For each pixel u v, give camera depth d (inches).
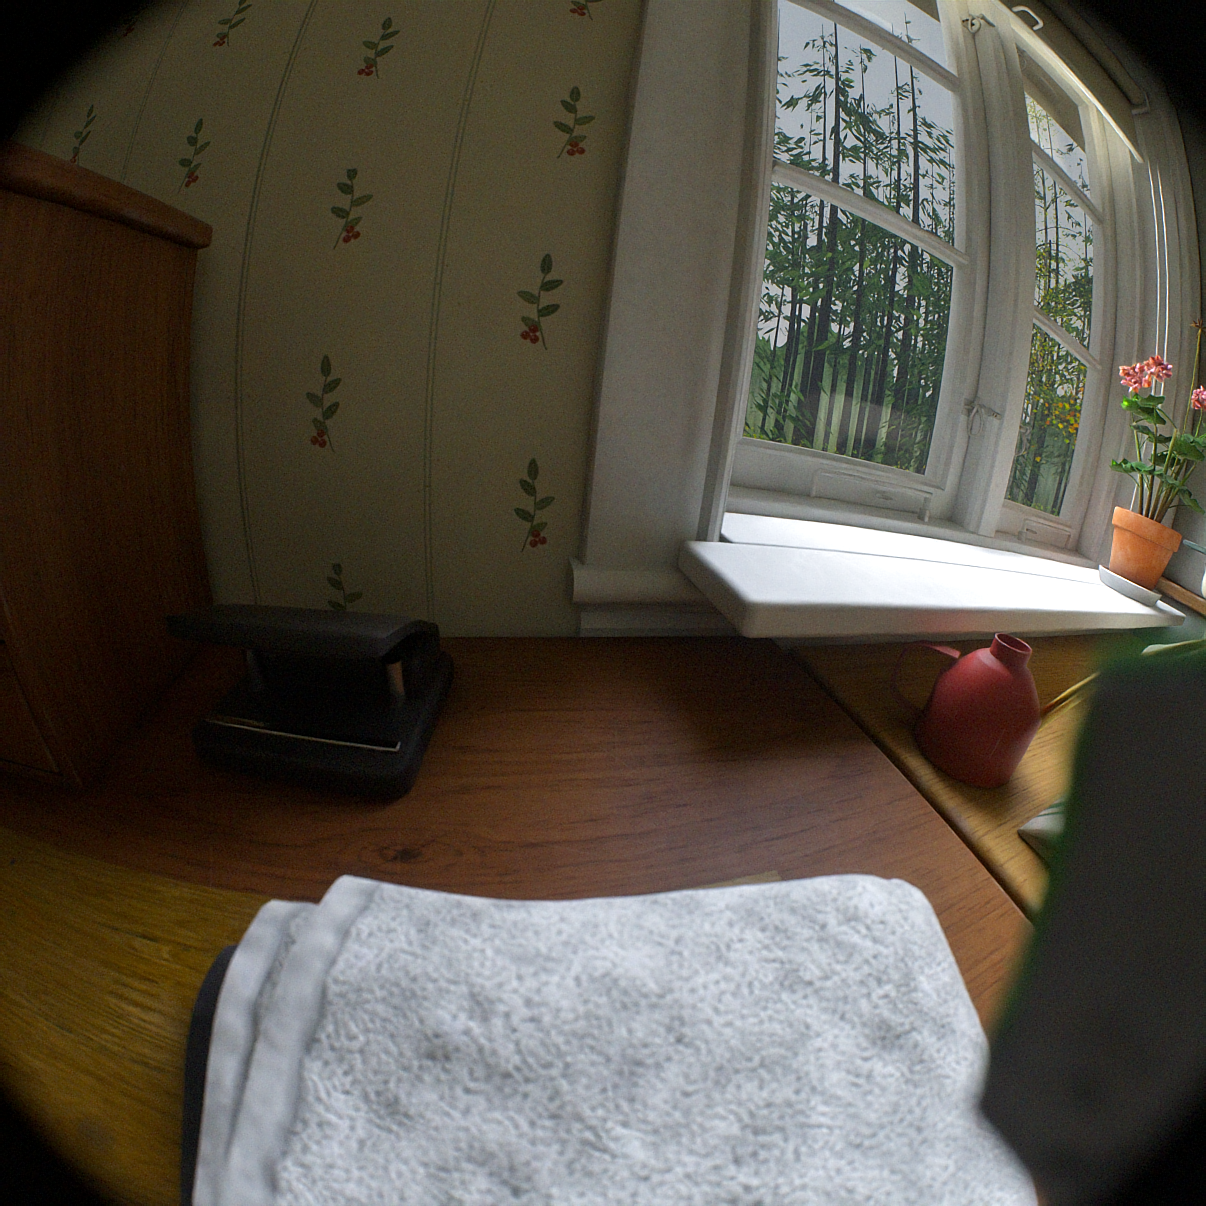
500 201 8.60
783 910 3.51
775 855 6.81
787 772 8.69
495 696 10.12
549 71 6.97
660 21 6.03
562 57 6.78
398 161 7.52
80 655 5.29
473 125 7.45
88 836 4.33
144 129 4.31
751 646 13.57
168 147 5.04
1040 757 9.72
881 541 16.22
